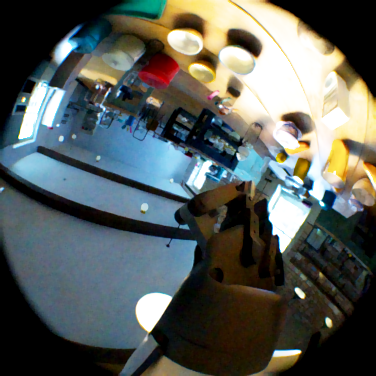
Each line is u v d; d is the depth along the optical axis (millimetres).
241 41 118
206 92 439
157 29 120
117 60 194
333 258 1281
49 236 928
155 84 349
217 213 76
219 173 2845
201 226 72
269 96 266
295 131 291
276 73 163
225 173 3249
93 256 1325
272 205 3406
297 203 2784
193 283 53
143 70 262
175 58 259
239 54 160
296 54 73
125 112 1403
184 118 3253
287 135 302
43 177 1556
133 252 1908
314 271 1569
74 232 1396
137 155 6372
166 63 266
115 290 1090
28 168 1169
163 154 6989
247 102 369
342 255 1045
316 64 59
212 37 134
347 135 130
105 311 728
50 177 1777
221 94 404
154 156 6817
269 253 80
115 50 148
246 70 189
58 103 1608
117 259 1577
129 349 374
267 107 325
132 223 2293
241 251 70
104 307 770
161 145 6709
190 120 3345
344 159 158
